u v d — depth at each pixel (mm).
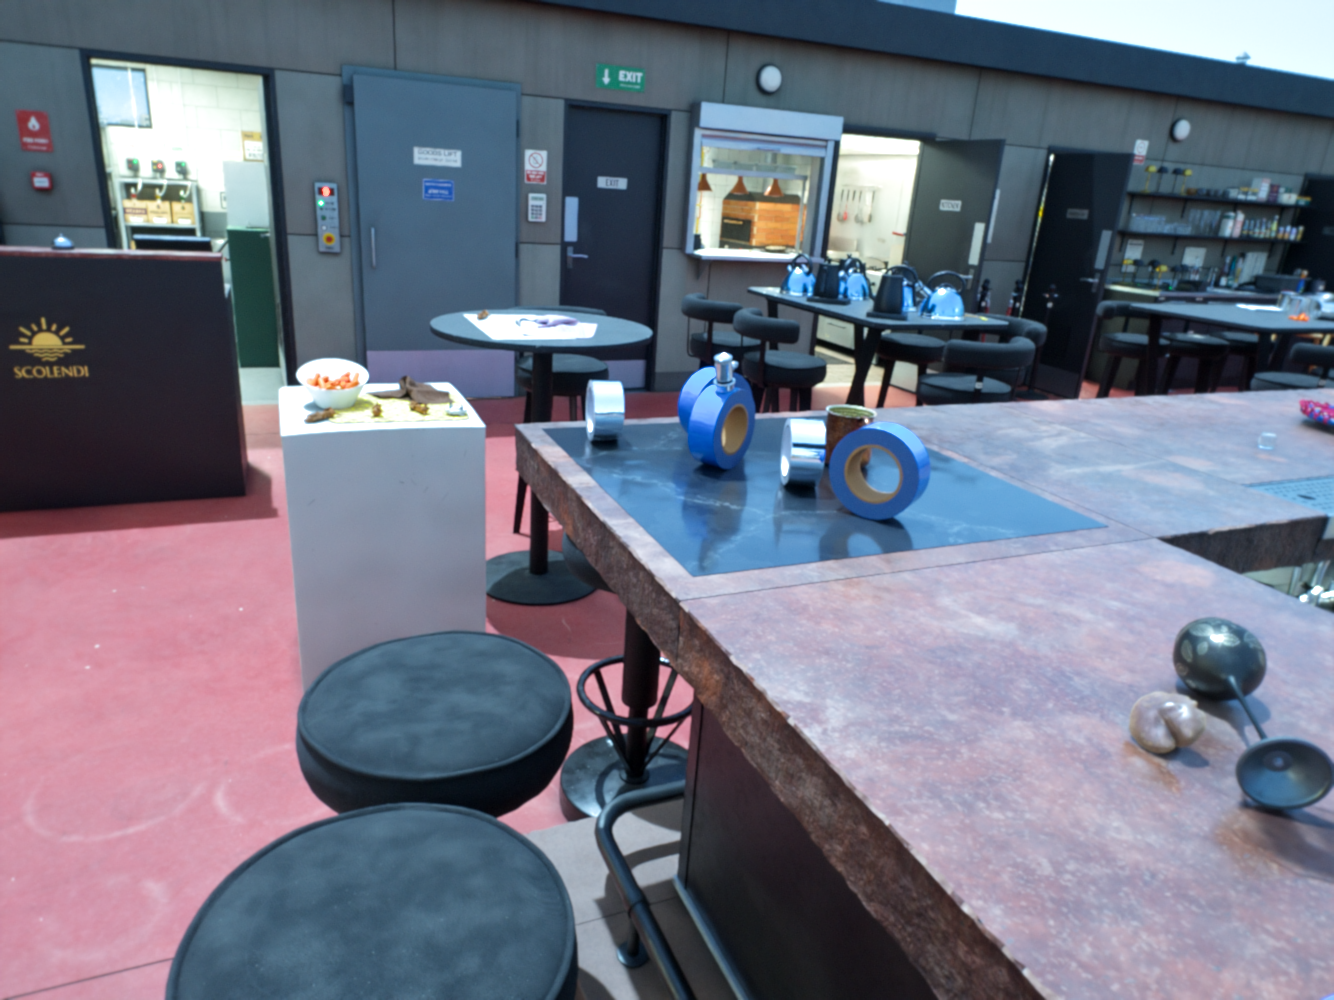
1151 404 2142
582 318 3443
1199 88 7732
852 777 685
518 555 3712
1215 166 8380
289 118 5317
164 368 3885
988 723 769
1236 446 1790
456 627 2634
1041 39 6943
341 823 1051
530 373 3663
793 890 1338
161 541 3650
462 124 5648
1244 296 8236
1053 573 1099
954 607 988
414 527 2477
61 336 3696
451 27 5489
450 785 1159
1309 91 8259
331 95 5361
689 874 1716
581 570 1932
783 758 778
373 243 5632
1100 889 588
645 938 1500
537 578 3496
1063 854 618
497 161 5806
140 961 1748
